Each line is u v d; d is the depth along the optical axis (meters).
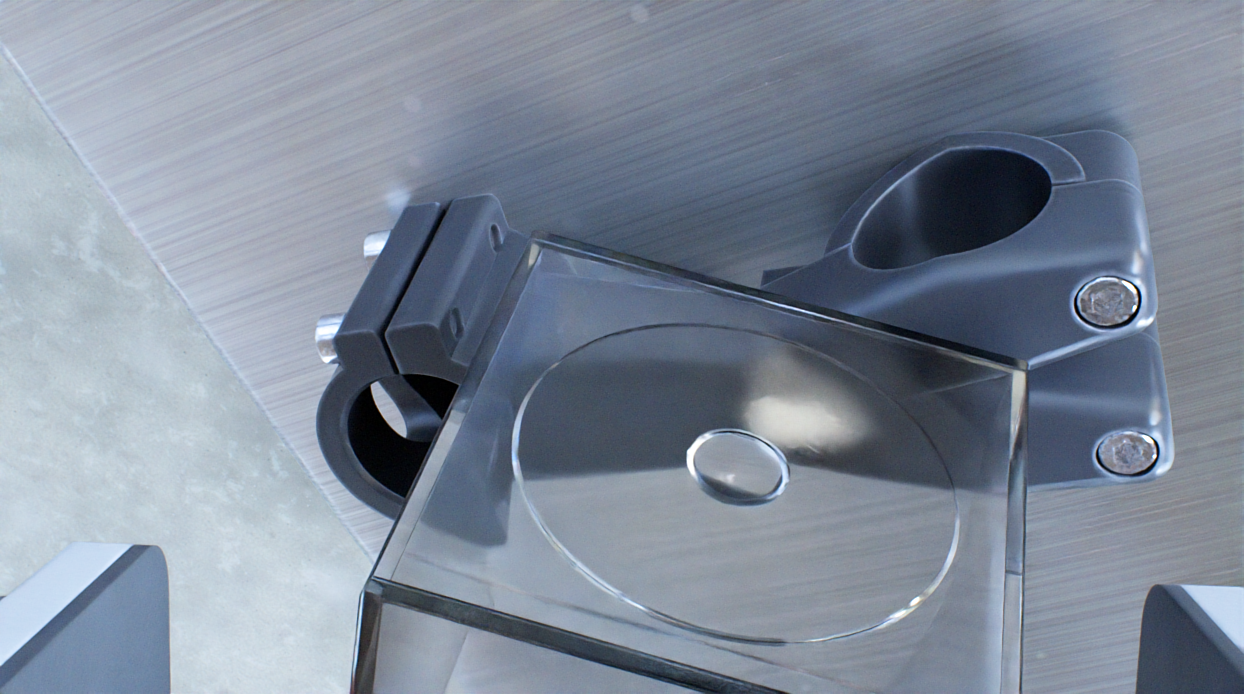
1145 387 0.247
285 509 1.577
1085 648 0.329
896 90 0.266
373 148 0.290
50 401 1.550
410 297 0.268
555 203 0.290
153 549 0.134
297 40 0.281
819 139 0.274
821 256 0.287
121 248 1.428
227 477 1.566
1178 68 0.256
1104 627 0.325
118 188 0.305
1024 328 0.238
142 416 1.540
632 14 0.267
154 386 1.515
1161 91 0.258
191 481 1.578
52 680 0.113
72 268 1.451
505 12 0.271
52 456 1.592
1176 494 0.303
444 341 0.261
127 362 1.504
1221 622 0.124
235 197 0.302
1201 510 0.304
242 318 0.318
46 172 1.395
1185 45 0.253
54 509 1.634
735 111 0.274
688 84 0.272
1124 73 0.258
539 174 0.287
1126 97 0.260
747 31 0.265
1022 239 0.237
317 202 0.299
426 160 0.290
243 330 0.320
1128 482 0.252
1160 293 0.279
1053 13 0.254
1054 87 0.261
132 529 1.631
